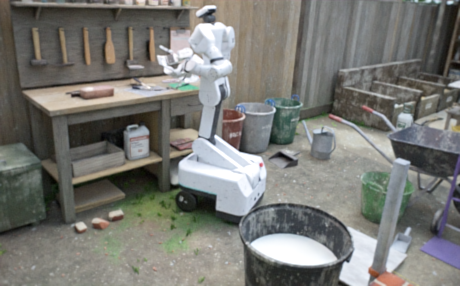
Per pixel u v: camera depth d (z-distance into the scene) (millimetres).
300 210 2368
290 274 1877
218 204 2933
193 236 2806
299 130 5134
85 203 3039
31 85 2951
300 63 5185
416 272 2577
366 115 5465
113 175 3602
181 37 3674
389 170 4098
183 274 2428
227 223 2988
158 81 3460
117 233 2787
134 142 3137
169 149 3271
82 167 2852
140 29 3406
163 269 2460
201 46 2563
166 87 3210
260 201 3332
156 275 2406
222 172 2936
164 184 3345
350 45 5842
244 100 4677
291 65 5069
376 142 4877
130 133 3112
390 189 1727
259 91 4802
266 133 4261
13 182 2612
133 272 2419
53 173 2881
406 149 3242
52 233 2742
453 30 8275
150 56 3457
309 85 5447
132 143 3131
